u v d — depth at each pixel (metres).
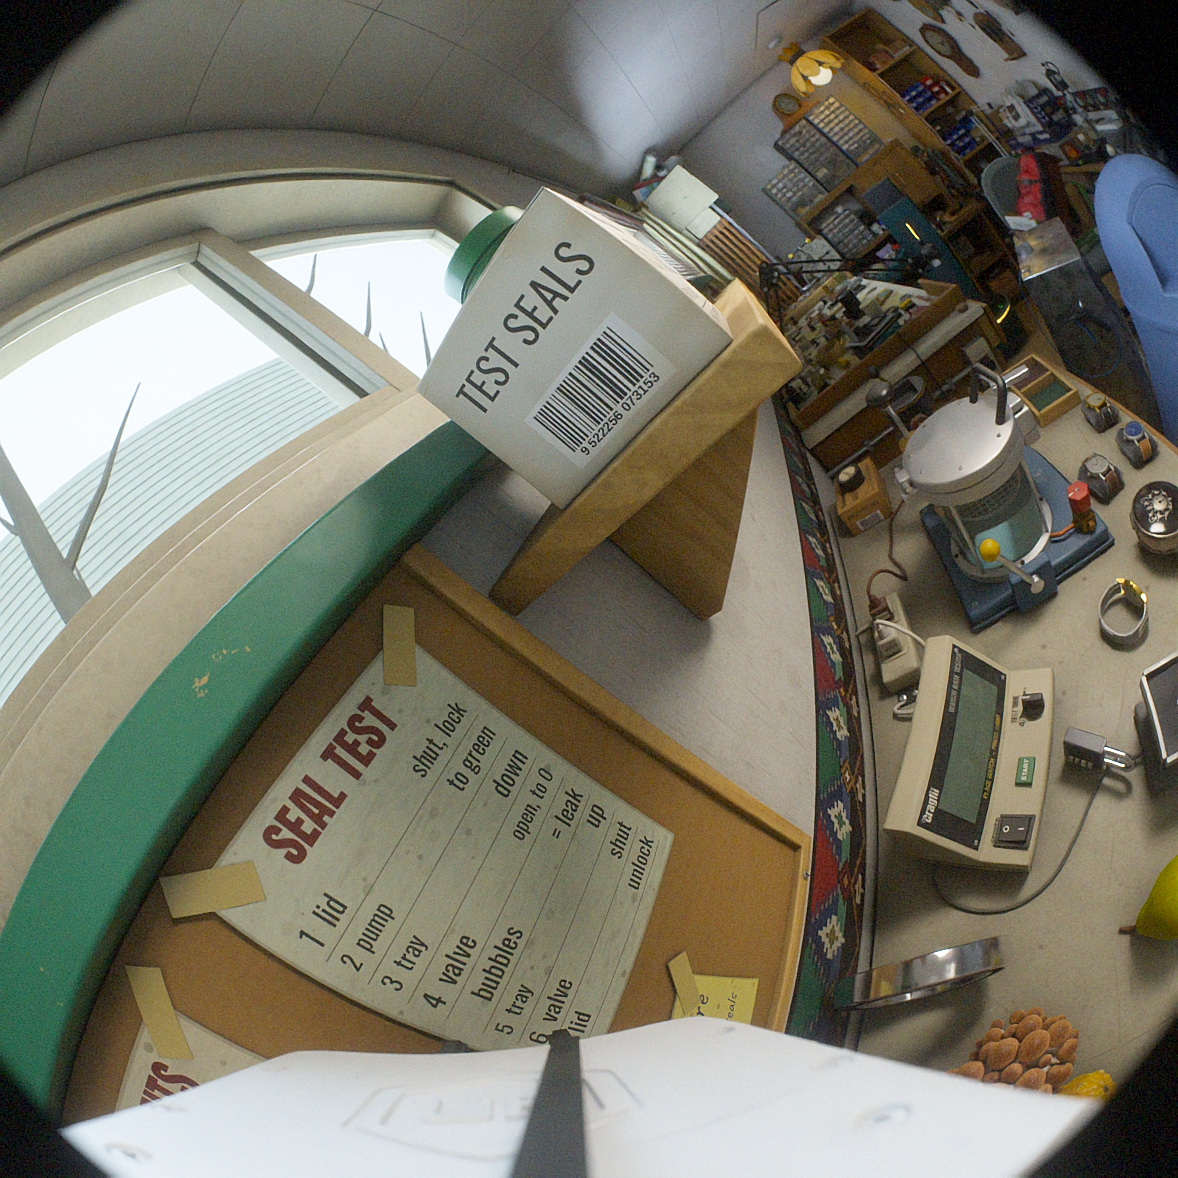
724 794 0.248
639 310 0.133
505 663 0.212
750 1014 0.177
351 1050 0.089
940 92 0.848
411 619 0.190
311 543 0.144
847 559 0.715
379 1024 0.101
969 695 0.302
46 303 0.145
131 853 0.066
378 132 0.625
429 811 0.155
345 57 0.349
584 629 0.268
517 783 0.182
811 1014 0.211
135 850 0.067
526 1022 0.126
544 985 0.139
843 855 0.323
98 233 0.162
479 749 0.180
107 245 0.185
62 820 0.055
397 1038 0.100
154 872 0.081
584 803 0.196
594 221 0.117
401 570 0.202
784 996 0.191
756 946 0.209
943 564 0.499
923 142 1.301
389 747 0.158
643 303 0.131
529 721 0.204
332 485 0.197
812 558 0.621
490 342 0.154
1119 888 0.099
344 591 0.145
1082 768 0.201
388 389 0.346
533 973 0.140
